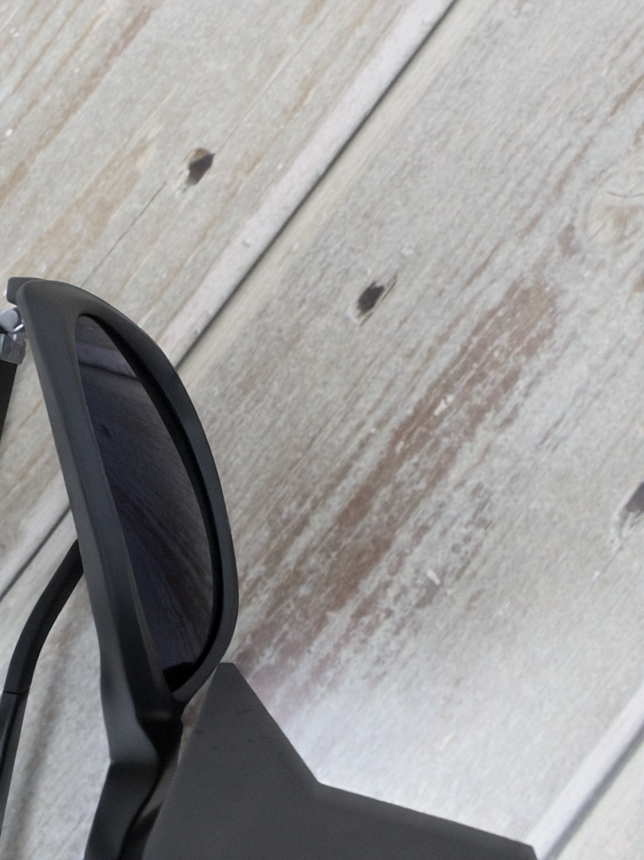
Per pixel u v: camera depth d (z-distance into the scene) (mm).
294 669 145
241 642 146
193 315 149
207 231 150
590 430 143
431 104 149
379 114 149
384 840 72
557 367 144
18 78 154
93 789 146
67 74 154
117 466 115
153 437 128
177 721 113
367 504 145
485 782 141
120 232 151
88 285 151
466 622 143
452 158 148
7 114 154
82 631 148
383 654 144
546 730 141
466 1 149
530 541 143
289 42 151
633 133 146
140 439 124
